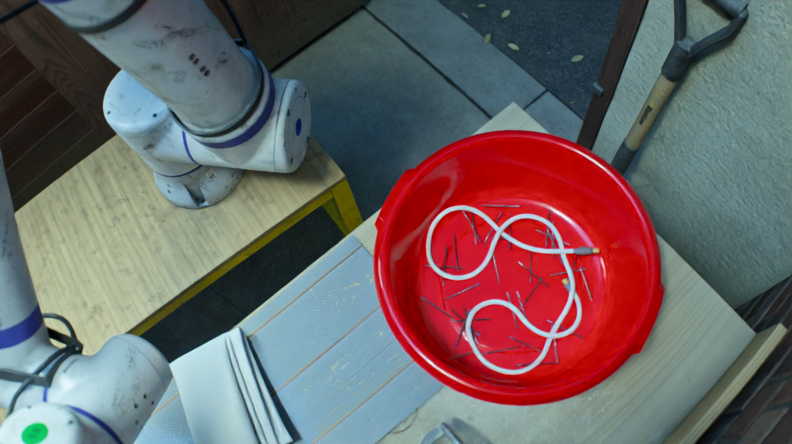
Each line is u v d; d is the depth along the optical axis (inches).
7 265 23.05
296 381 34.81
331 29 82.63
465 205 37.85
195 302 69.02
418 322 34.86
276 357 35.51
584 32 78.14
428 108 75.75
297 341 35.76
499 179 36.93
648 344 33.40
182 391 33.76
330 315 36.18
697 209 50.31
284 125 36.08
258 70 32.91
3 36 55.15
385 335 35.35
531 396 27.81
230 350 34.67
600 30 78.03
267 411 33.16
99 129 65.01
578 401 32.67
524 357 33.86
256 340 36.05
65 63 55.25
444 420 33.17
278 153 36.54
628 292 31.83
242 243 44.37
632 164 55.05
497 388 28.18
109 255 45.25
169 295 43.38
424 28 80.88
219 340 35.12
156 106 36.47
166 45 24.37
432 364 28.95
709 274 55.25
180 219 45.76
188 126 33.44
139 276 44.25
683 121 44.42
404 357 34.71
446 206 37.36
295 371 35.06
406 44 80.42
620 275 33.46
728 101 38.63
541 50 77.59
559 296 35.00
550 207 37.28
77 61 56.23
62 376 24.72
